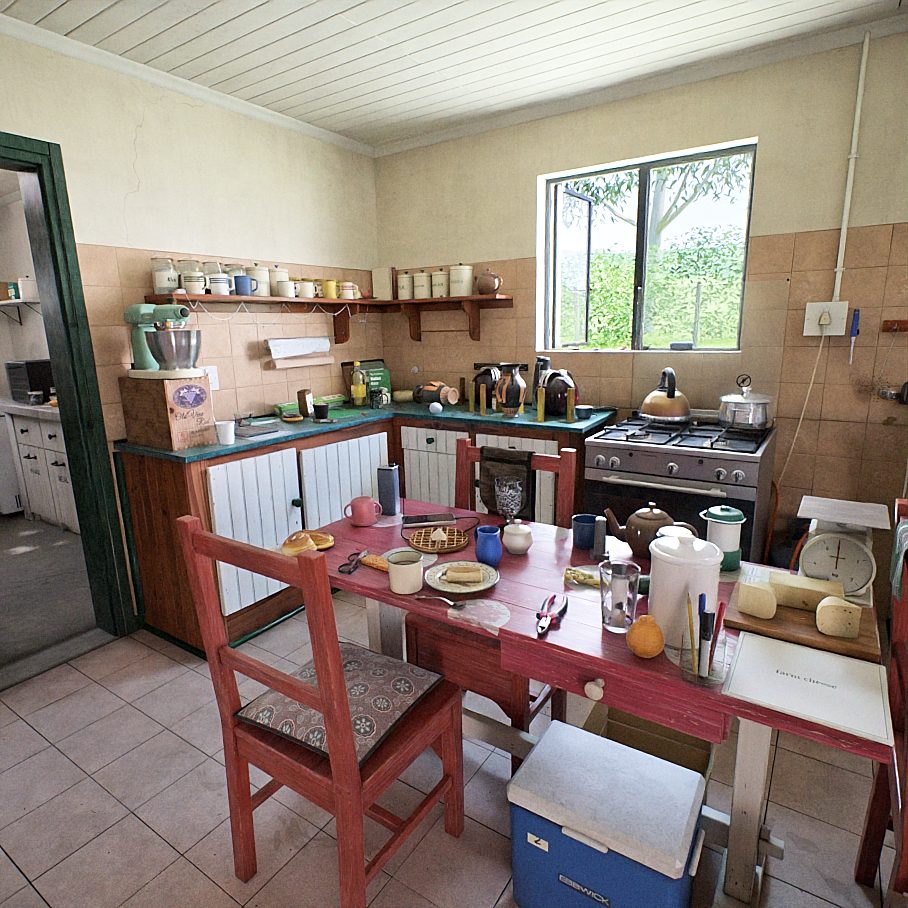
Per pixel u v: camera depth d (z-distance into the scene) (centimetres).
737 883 133.2
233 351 299.9
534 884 133.6
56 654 252.9
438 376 376.5
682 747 167.9
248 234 300.6
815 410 262.7
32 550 375.8
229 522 245.3
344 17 211.2
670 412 267.8
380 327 393.5
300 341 323.7
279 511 267.5
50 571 341.7
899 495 251.4
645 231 298.5
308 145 327.1
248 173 296.9
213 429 250.4
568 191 334.4
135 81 246.8
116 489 257.4
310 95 280.7
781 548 261.1
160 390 232.5
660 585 114.4
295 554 162.9
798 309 259.0
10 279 501.9
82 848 157.1
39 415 379.4
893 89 227.3
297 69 252.3
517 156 318.1
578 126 296.8
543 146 309.0
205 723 206.0
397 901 140.6
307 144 326.5
